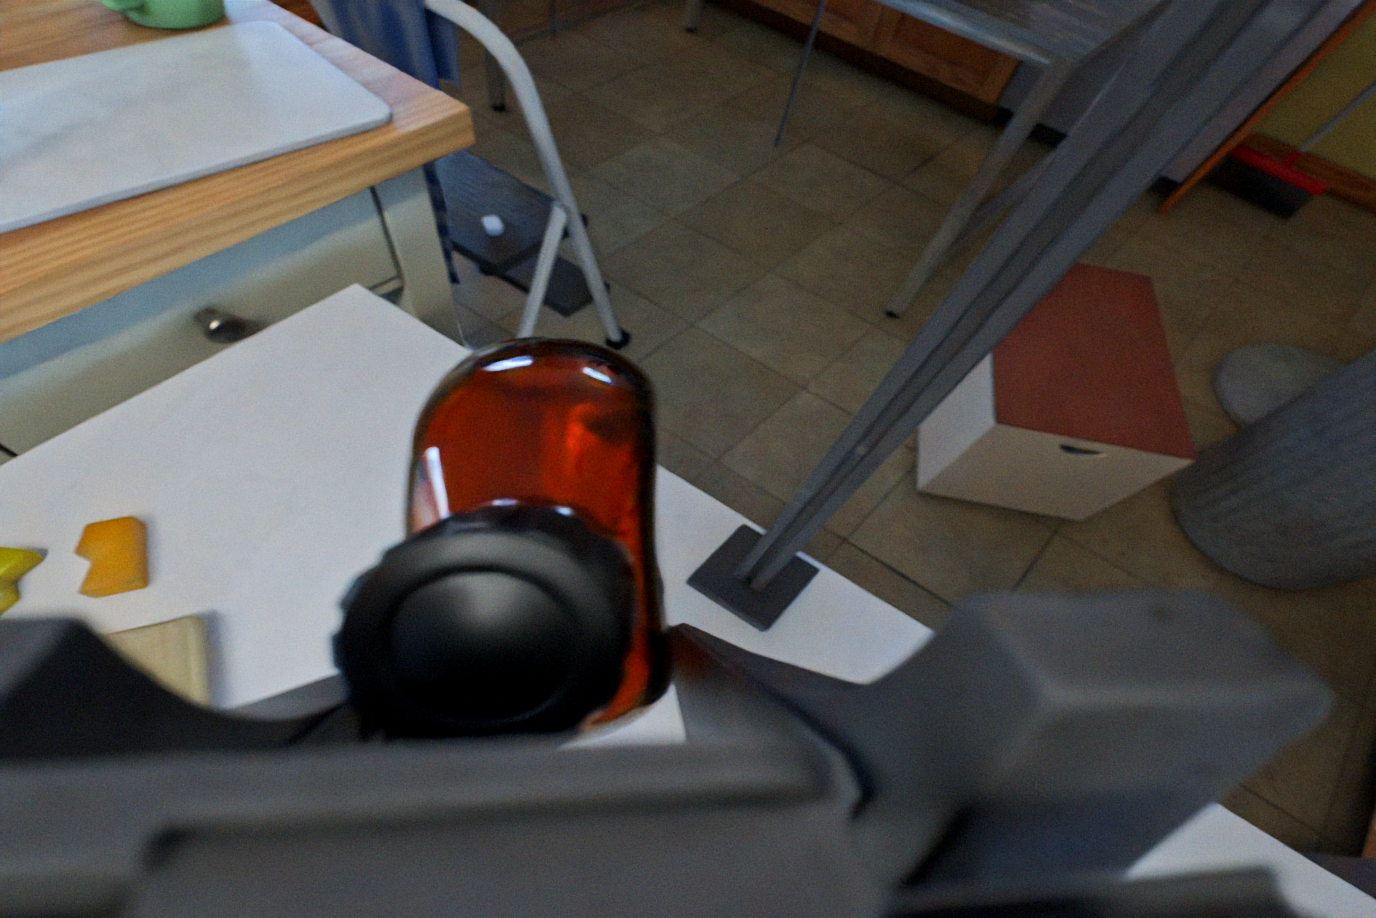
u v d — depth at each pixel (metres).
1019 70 2.101
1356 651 1.386
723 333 1.663
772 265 1.818
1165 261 2.028
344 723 0.084
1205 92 0.129
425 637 0.076
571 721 0.078
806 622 0.453
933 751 0.054
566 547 0.078
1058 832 0.054
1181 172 2.052
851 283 1.815
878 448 0.265
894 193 2.057
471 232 1.115
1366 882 0.942
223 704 0.387
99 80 0.540
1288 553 1.336
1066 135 2.250
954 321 0.201
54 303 0.457
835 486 0.311
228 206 0.497
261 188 0.507
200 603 0.415
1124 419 1.237
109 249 0.458
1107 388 1.275
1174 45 0.126
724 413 1.530
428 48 0.835
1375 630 1.418
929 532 1.422
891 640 0.453
